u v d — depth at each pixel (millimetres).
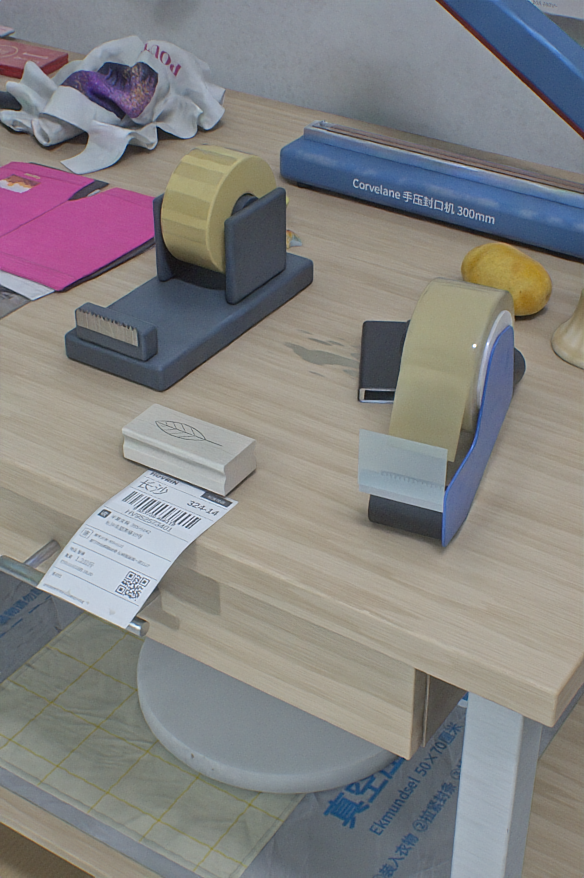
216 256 1135
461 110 1499
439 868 1385
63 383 1098
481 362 902
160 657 1580
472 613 874
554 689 820
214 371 1112
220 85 1664
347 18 1523
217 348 1130
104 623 1680
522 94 1450
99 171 1435
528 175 1295
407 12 1479
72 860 1405
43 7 1761
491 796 939
